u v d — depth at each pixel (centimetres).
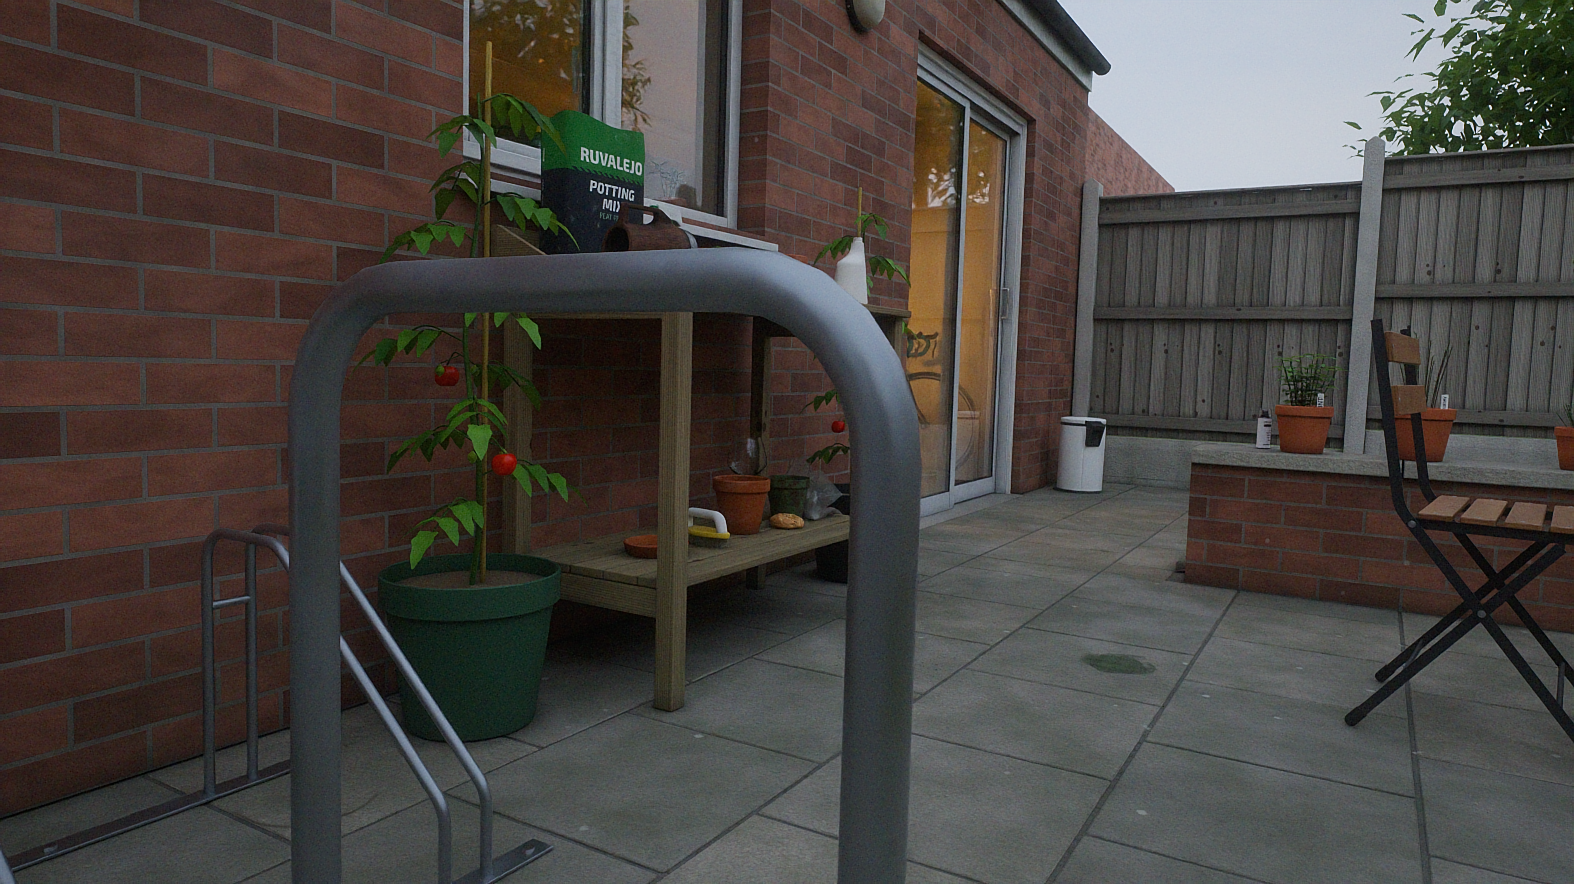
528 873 133.0
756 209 312.3
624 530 261.2
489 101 182.9
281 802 151.8
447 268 85.6
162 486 160.4
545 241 211.7
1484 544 288.3
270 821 145.6
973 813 154.9
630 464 261.6
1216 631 269.8
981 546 389.9
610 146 215.7
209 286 164.8
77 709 151.7
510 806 152.5
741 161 314.3
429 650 173.1
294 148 176.1
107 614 154.5
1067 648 249.1
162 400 159.6
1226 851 145.0
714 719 192.5
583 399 244.5
